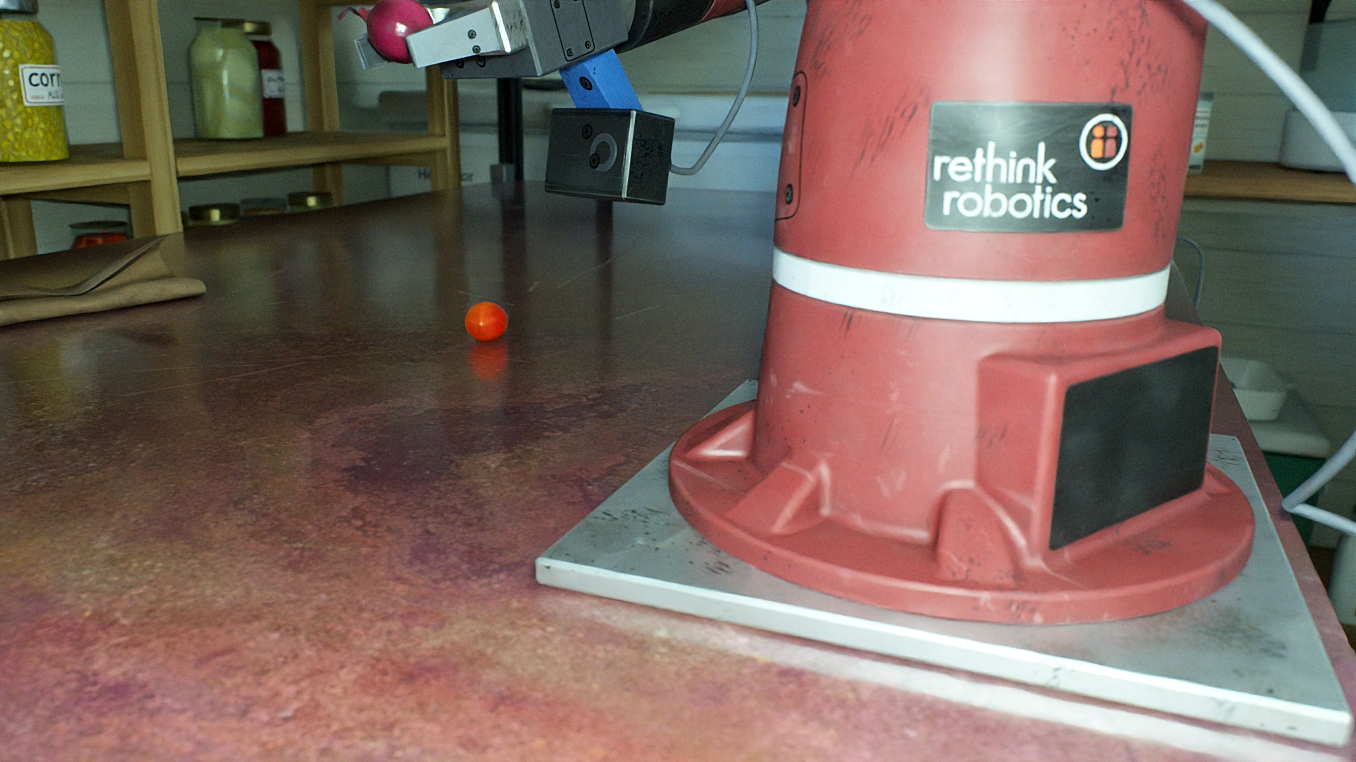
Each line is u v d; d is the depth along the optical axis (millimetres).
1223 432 497
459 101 1805
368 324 692
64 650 297
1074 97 299
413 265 910
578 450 462
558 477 431
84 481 420
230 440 470
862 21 320
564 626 314
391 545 367
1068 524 314
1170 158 320
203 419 498
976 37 298
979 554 307
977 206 303
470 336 663
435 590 335
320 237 1060
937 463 323
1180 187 331
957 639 291
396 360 605
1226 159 1968
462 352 624
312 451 457
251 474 430
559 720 268
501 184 1606
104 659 293
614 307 752
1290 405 1841
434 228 1133
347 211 1265
